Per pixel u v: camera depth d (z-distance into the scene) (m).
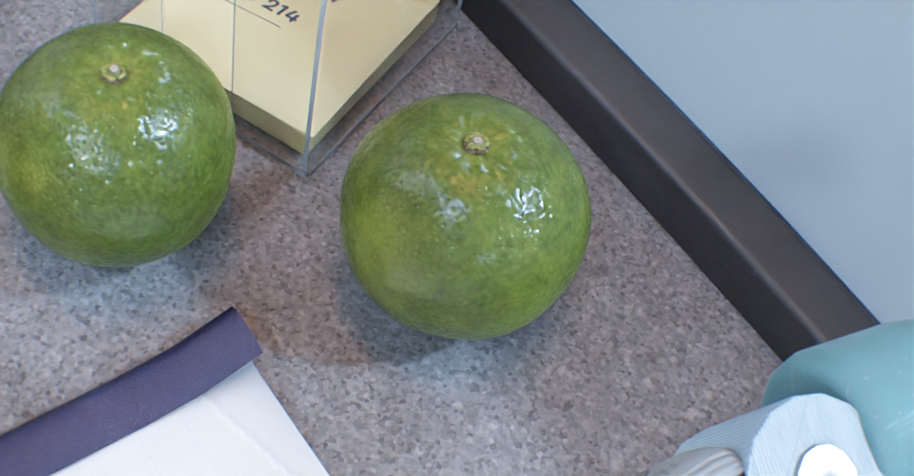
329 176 0.368
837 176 0.334
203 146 0.297
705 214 0.357
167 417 0.304
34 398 0.306
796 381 0.104
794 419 0.095
